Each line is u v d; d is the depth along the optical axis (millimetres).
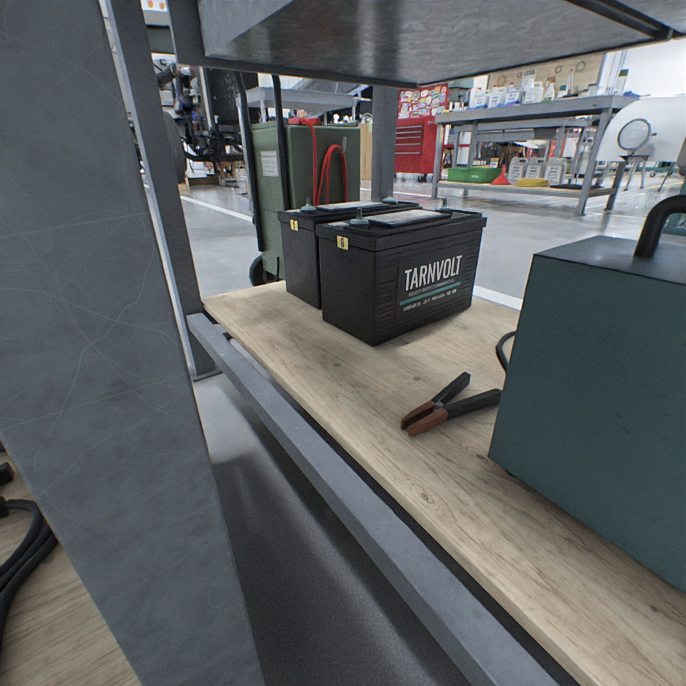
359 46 559
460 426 491
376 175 1097
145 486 129
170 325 113
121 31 642
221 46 550
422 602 324
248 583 506
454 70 733
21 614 295
